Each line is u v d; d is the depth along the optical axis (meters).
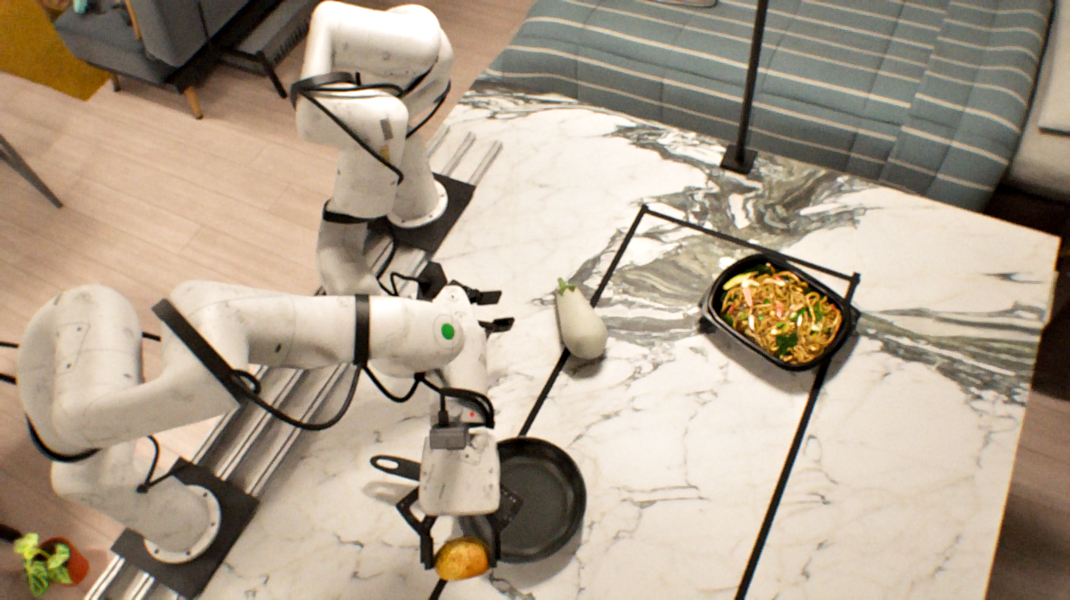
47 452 0.946
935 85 2.191
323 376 1.438
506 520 0.991
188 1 2.728
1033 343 1.319
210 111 3.276
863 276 1.429
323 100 1.016
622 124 1.703
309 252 2.796
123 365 0.810
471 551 0.985
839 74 2.306
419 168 1.478
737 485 1.245
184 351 0.786
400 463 1.273
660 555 1.198
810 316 1.356
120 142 3.235
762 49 2.396
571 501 1.251
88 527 2.310
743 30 2.467
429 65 1.088
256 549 1.272
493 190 1.640
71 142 3.271
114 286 2.811
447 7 3.482
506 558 1.187
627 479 1.270
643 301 1.451
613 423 1.326
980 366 1.308
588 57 2.570
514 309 1.473
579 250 1.531
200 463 1.359
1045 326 2.004
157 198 3.030
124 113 3.334
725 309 1.394
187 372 0.775
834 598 1.136
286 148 3.101
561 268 1.512
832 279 1.433
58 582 2.111
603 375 1.377
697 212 1.550
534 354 1.415
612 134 1.690
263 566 1.256
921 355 1.331
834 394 1.310
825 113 2.306
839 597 1.136
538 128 1.724
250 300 0.852
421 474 1.000
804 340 1.327
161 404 0.777
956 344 1.335
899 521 1.185
